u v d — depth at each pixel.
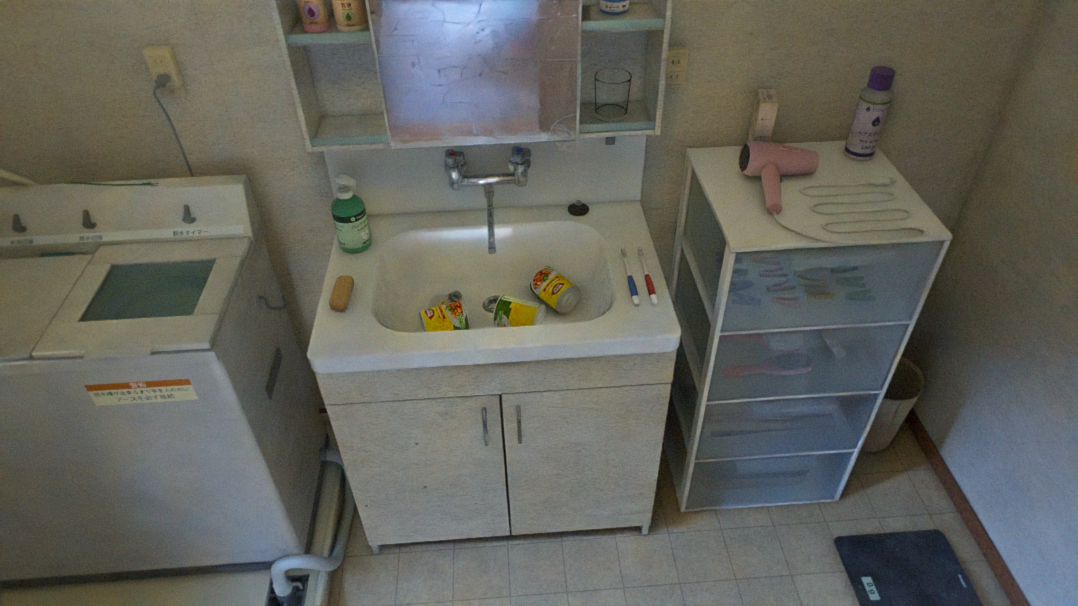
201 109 1.669
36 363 1.410
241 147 1.737
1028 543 1.817
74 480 1.652
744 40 1.652
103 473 1.643
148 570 1.906
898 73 1.731
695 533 2.056
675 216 1.955
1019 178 1.772
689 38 1.640
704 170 1.718
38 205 1.627
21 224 1.640
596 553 2.016
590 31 1.471
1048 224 1.687
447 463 1.754
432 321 1.654
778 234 1.521
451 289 1.841
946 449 2.139
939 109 1.801
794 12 1.618
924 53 1.703
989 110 1.812
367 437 1.671
